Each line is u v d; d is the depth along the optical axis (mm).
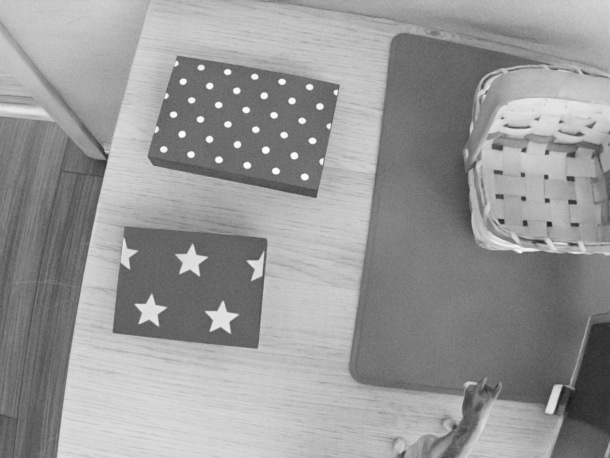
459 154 595
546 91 359
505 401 555
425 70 610
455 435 414
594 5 536
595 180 593
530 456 546
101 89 979
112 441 545
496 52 616
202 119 548
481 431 408
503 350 562
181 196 586
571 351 562
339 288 573
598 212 575
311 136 546
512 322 567
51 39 807
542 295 571
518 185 587
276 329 565
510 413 553
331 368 560
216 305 514
